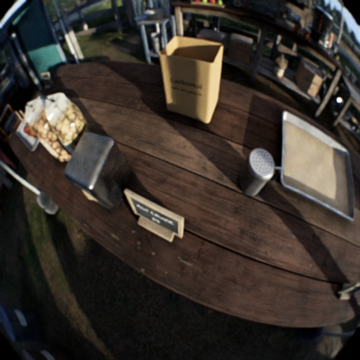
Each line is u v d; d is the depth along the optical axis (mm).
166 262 379
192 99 474
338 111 1417
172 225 359
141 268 377
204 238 405
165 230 394
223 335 930
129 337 963
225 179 450
